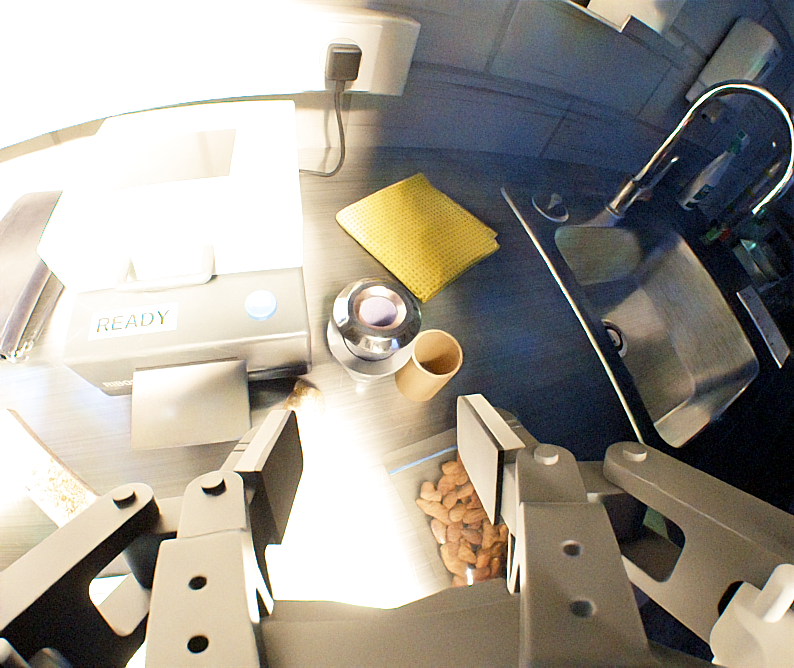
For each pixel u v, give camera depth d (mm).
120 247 177
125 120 225
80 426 221
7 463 170
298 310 237
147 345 196
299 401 261
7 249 243
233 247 213
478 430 85
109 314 197
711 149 730
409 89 434
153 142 215
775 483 1505
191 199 196
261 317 223
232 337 215
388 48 327
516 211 497
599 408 359
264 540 64
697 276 631
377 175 465
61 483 185
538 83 470
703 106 369
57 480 184
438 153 533
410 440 295
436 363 321
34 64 170
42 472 181
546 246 472
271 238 217
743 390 450
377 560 238
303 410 259
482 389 337
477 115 506
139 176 195
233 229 200
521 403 339
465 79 440
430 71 415
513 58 420
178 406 208
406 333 225
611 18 289
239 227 200
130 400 247
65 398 226
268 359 247
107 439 225
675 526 302
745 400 439
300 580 217
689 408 558
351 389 306
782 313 1885
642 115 576
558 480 56
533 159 612
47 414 214
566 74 461
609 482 60
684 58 302
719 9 335
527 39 393
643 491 51
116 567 179
